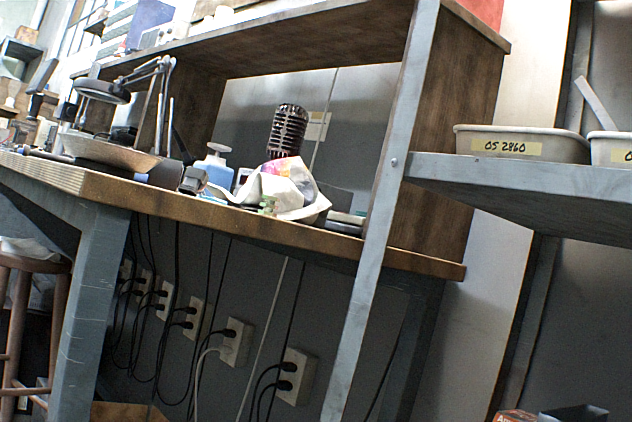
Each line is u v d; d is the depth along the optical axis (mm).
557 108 908
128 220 617
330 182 1376
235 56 1463
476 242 1029
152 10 2182
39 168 732
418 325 941
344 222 916
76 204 677
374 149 1286
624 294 793
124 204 592
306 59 1345
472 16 905
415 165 640
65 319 613
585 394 802
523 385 890
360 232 882
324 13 1024
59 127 2203
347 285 1258
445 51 886
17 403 1716
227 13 1752
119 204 589
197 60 1594
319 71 1506
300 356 1264
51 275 1987
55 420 588
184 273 1824
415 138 863
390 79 1294
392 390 950
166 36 1835
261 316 1468
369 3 928
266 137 1629
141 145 1612
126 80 1630
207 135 1738
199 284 1738
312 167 1353
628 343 769
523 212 691
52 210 763
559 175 501
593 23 919
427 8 669
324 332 1280
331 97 1443
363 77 1366
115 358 2116
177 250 1815
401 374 944
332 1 995
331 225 939
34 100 1769
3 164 995
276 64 1451
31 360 1741
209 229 1533
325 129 1426
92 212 607
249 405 1427
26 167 806
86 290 595
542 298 892
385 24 1004
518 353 902
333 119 1419
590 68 912
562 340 857
